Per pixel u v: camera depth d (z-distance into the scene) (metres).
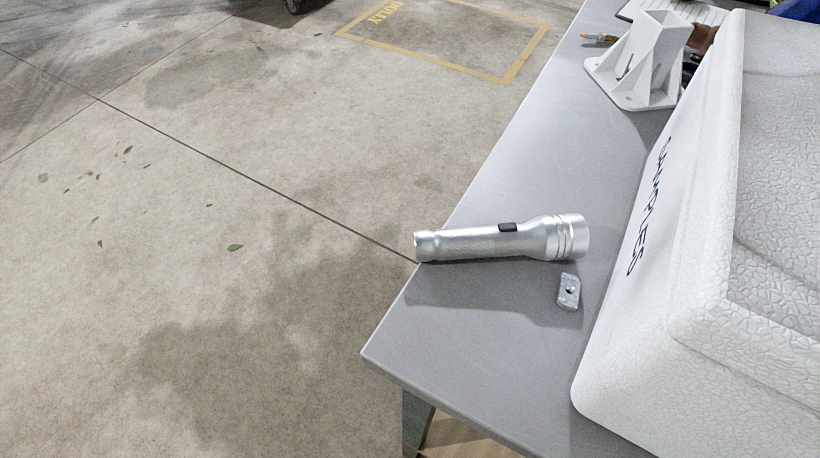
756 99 0.233
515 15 2.566
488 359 0.325
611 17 0.707
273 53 2.297
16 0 3.093
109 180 1.688
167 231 1.505
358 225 1.509
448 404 0.304
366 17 2.553
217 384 1.150
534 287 0.365
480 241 0.361
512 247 0.360
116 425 1.067
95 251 1.451
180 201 1.599
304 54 2.274
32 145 1.863
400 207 1.558
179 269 1.399
